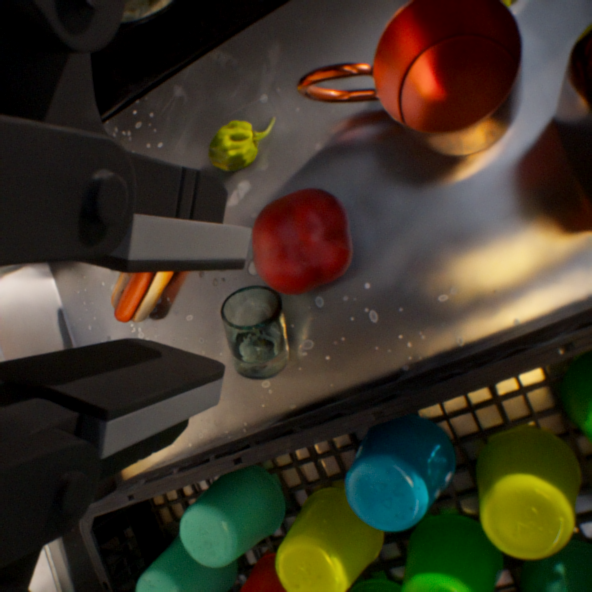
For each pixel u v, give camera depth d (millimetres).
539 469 352
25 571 73
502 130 388
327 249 420
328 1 454
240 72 503
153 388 83
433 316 448
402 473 382
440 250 439
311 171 482
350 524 454
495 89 400
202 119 529
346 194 470
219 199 90
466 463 442
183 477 474
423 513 383
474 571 390
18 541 62
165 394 84
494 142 407
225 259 89
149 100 555
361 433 491
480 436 435
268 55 488
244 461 441
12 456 59
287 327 513
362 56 447
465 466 446
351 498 403
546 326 372
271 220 430
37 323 616
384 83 390
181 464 545
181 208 81
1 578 69
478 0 338
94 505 532
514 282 414
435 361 452
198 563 532
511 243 412
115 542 622
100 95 597
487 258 422
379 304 468
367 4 439
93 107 61
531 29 383
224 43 507
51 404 76
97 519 542
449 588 375
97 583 586
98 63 592
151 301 555
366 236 466
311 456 510
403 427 436
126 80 577
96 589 583
